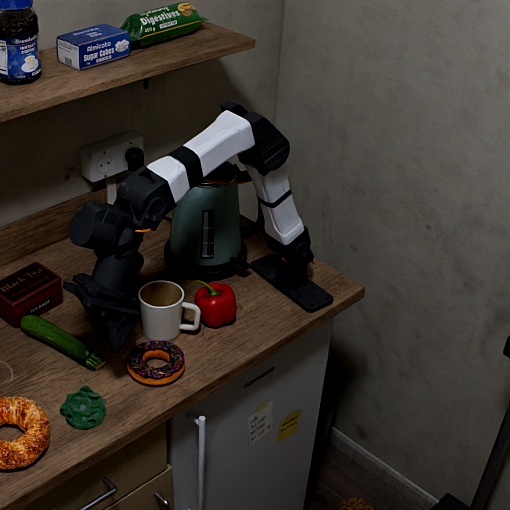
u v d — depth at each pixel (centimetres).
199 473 153.9
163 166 126.5
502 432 180.0
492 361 188.9
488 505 207.7
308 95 200.3
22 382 137.4
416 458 222.2
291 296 161.7
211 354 147.1
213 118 195.1
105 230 120.7
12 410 126.7
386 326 211.4
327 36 188.2
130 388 138.2
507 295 178.5
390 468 231.6
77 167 170.7
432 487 221.8
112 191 179.8
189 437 152.8
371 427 231.7
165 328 146.9
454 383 200.9
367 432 233.9
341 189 204.6
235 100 197.8
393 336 210.9
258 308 159.5
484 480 190.1
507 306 179.6
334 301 162.9
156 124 182.1
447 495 218.4
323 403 234.5
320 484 232.8
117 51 145.6
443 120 173.5
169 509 148.9
